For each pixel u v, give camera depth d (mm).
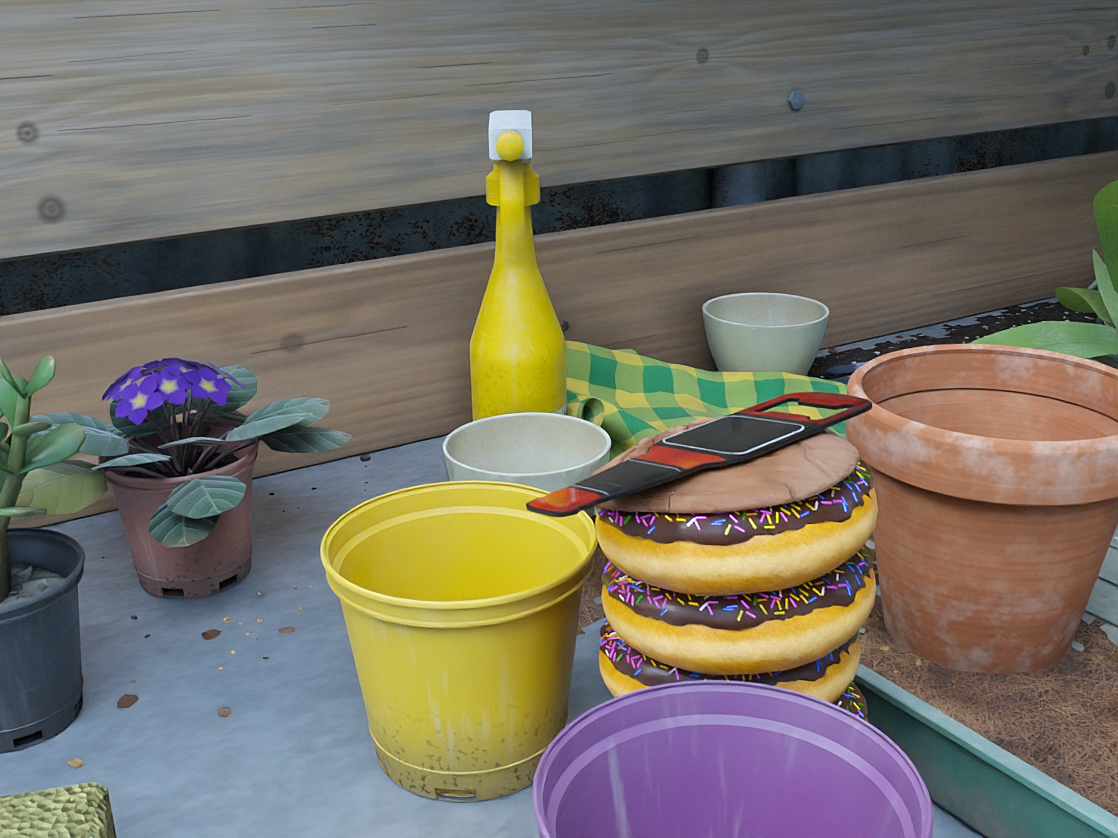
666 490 437
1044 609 599
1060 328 765
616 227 978
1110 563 732
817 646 443
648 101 990
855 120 1106
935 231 1160
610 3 946
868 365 654
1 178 765
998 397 682
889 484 607
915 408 676
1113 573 720
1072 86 1240
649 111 993
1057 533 575
